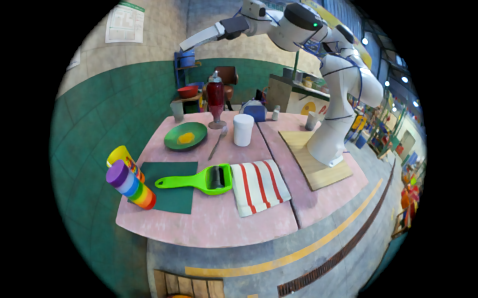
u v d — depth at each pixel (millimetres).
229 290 331
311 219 207
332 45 200
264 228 204
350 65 124
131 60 379
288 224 207
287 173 320
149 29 343
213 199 254
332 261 367
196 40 143
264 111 511
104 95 255
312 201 246
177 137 425
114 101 366
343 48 150
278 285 340
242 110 492
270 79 1414
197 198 252
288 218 218
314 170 318
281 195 260
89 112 165
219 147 394
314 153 359
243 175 289
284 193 265
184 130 460
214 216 222
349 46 124
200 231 192
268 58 1862
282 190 272
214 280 360
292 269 438
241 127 342
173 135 424
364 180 270
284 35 156
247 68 2031
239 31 160
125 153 183
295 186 285
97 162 259
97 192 218
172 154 357
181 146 385
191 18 931
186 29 1114
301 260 485
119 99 412
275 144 422
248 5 93
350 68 128
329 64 174
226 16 1040
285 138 441
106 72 193
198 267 467
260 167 302
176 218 204
